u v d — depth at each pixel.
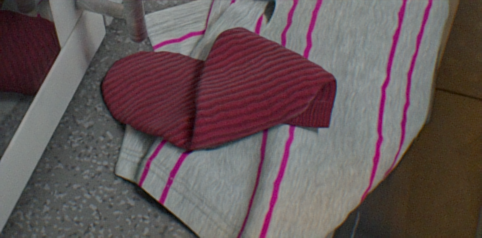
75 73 0.769
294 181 0.720
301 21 0.797
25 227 0.734
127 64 0.799
